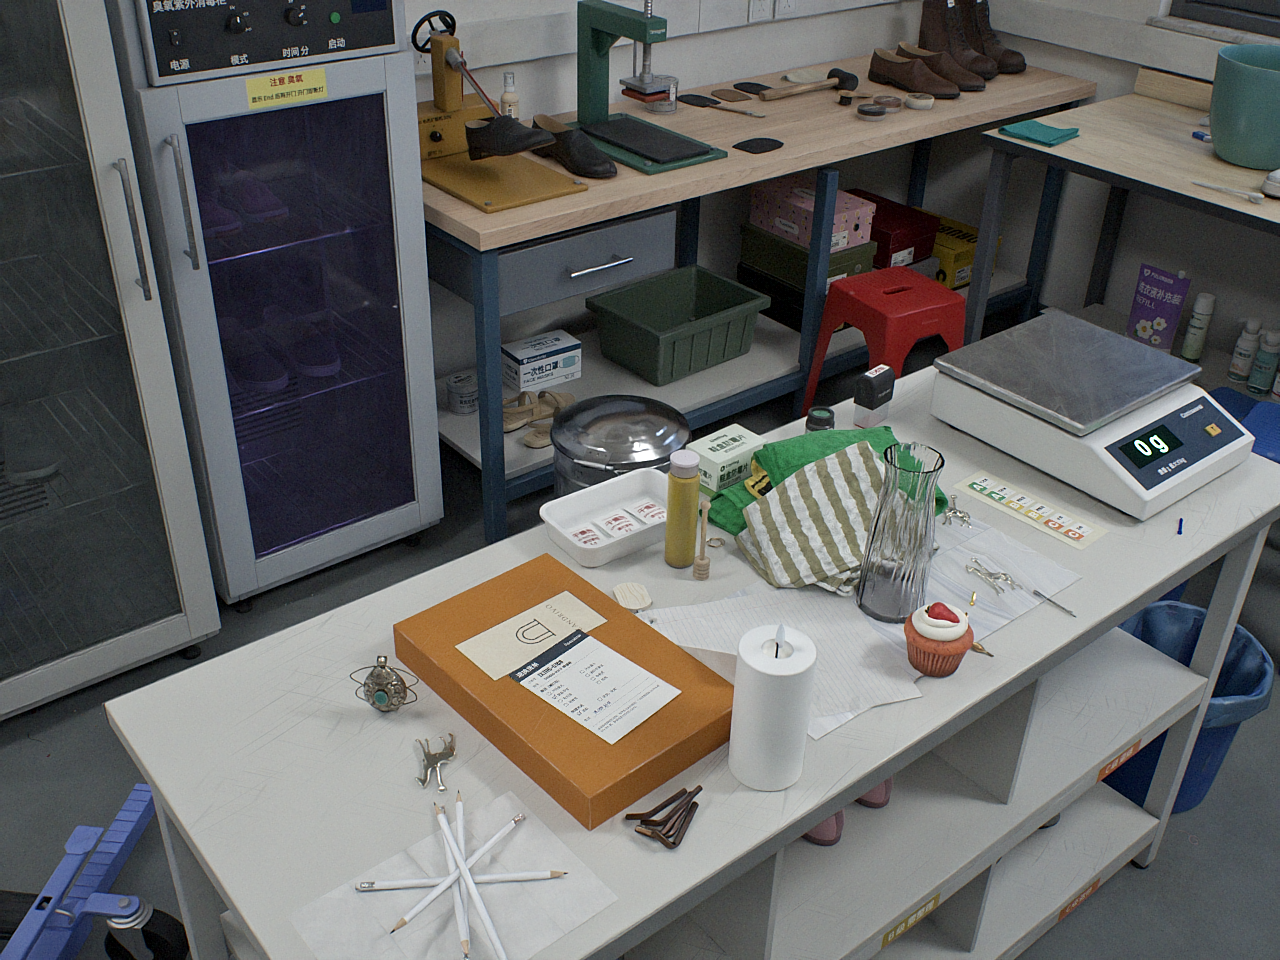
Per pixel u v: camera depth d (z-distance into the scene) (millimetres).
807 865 1621
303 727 1298
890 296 3144
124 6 2030
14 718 2436
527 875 1135
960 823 1690
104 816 2232
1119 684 1941
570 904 1117
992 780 1726
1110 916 2107
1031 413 1744
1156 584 1555
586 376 3338
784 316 3632
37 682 2333
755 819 1209
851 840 1659
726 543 1604
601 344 3411
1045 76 3706
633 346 3298
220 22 2117
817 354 3310
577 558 1547
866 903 1572
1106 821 2114
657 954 1500
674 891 1133
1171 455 1706
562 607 1409
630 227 2828
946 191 4237
